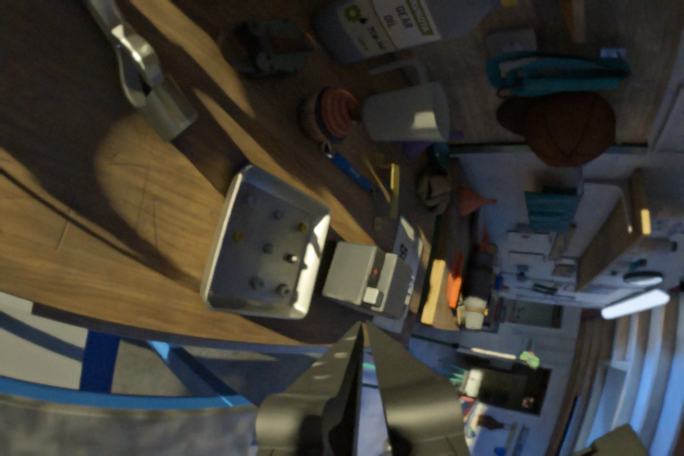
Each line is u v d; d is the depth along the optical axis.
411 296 0.605
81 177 0.153
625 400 1.451
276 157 0.293
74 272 0.151
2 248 0.110
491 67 0.388
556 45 0.329
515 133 0.558
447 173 0.624
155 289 0.200
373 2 0.261
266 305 0.285
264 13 0.261
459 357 5.716
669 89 0.275
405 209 0.549
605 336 2.515
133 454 0.194
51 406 0.147
